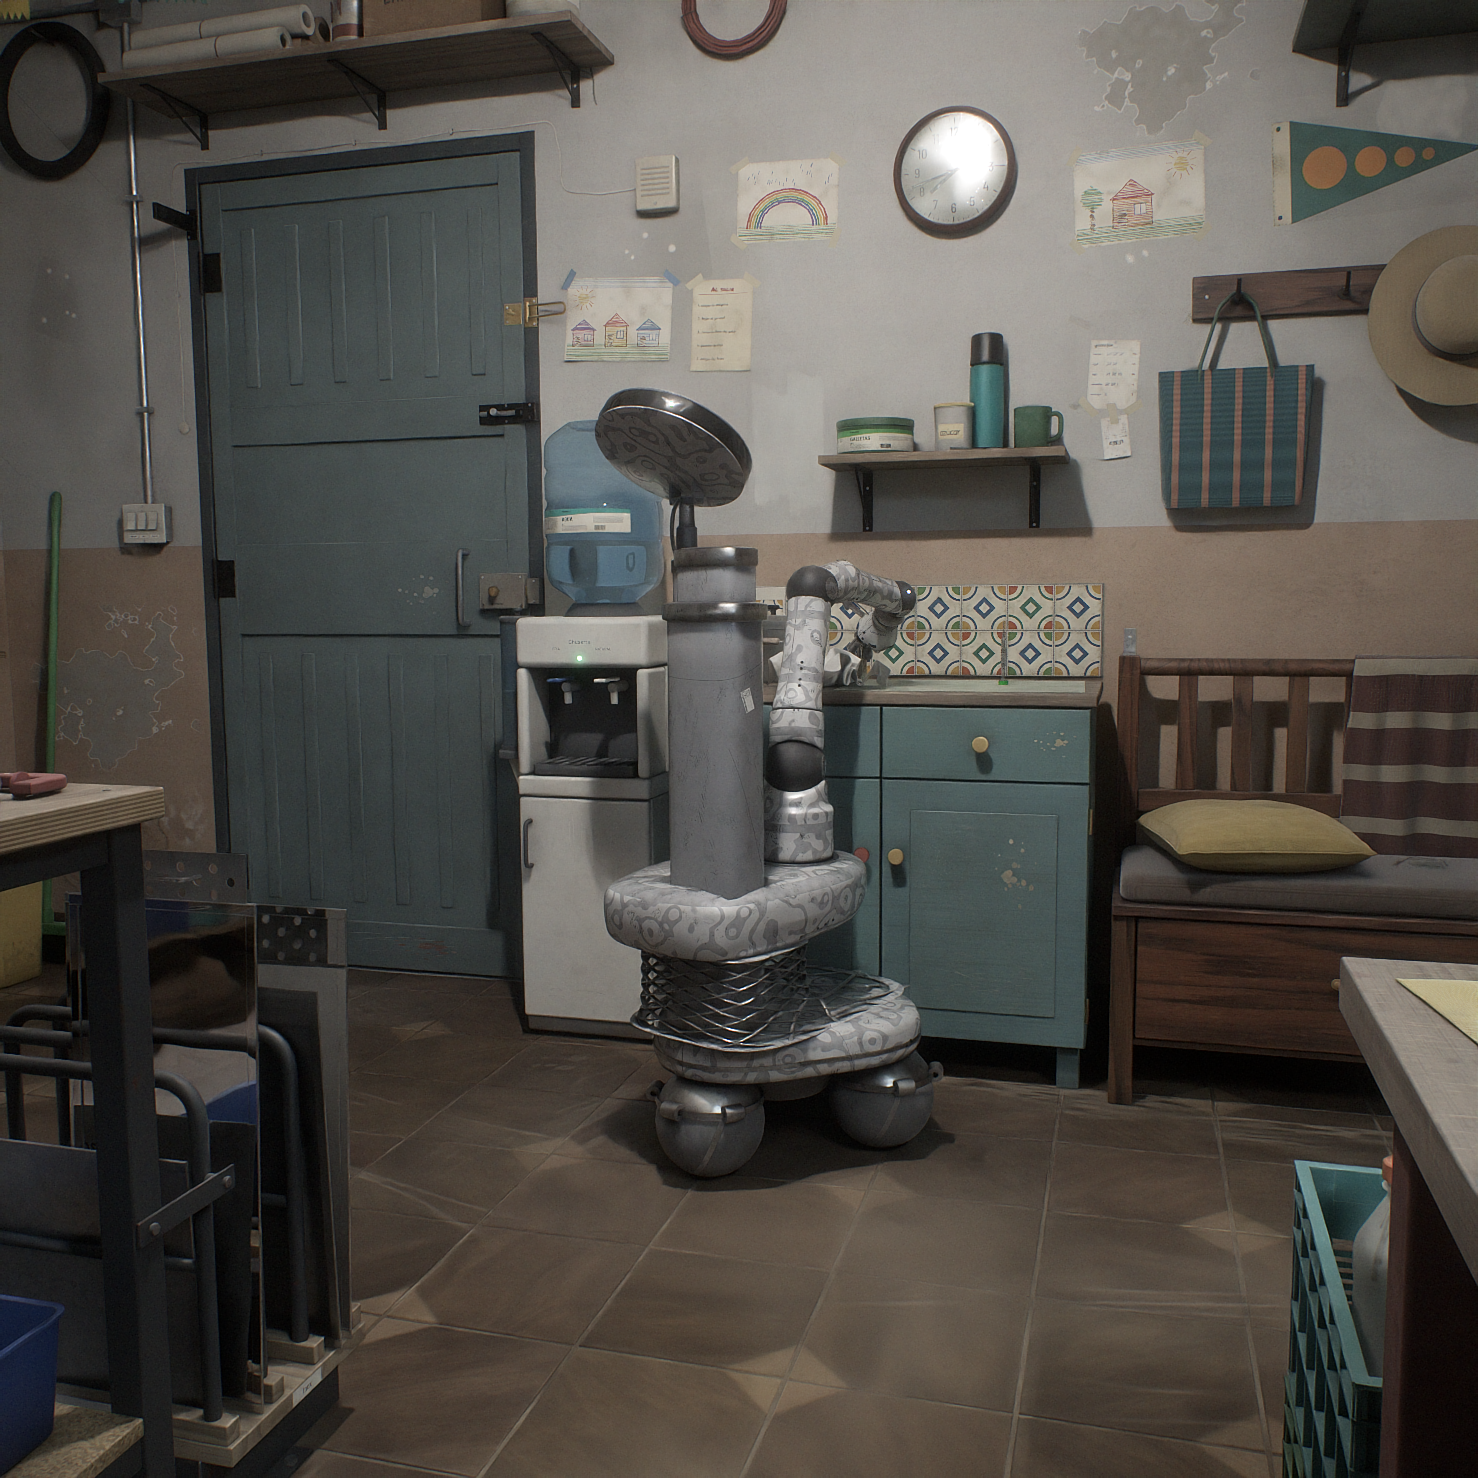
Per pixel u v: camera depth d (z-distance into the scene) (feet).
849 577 8.567
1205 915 8.499
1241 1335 6.068
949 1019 9.160
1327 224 9.422
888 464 9.967
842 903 7.876
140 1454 4.323
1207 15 9.497
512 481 11.301
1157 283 9.762
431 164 11.218
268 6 11.461
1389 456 9.462
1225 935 8.503
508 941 11.745
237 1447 4.746
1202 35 9.519
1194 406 9.600
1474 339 8.791
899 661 10.519
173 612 12.324
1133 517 9.968
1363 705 9.289
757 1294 6.457
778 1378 5.777
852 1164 7.918
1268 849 8.397
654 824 9.886
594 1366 5.863
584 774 9.903
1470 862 8.877
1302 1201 4.212
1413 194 9.259
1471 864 8.820
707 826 7.466
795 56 10.303
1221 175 9.576
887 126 10.169
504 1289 6.520
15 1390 4.038
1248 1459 5.201
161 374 12.108
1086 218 9.842
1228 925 8.492
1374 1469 3.207
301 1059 5.193
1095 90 9.746
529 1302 6.399
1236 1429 5.387
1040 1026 8.995
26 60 12.165
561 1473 5.148
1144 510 9.942
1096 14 9.694
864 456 9.810
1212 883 8.530
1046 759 8.810
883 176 10.214
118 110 11.958
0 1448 4.000
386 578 11.716
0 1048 10.092
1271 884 8.443
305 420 11.777
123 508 12.205
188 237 11.867
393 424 11.551
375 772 11.978
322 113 11.424
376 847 12.051
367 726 11.953
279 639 12.109
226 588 12.150
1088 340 9.930
